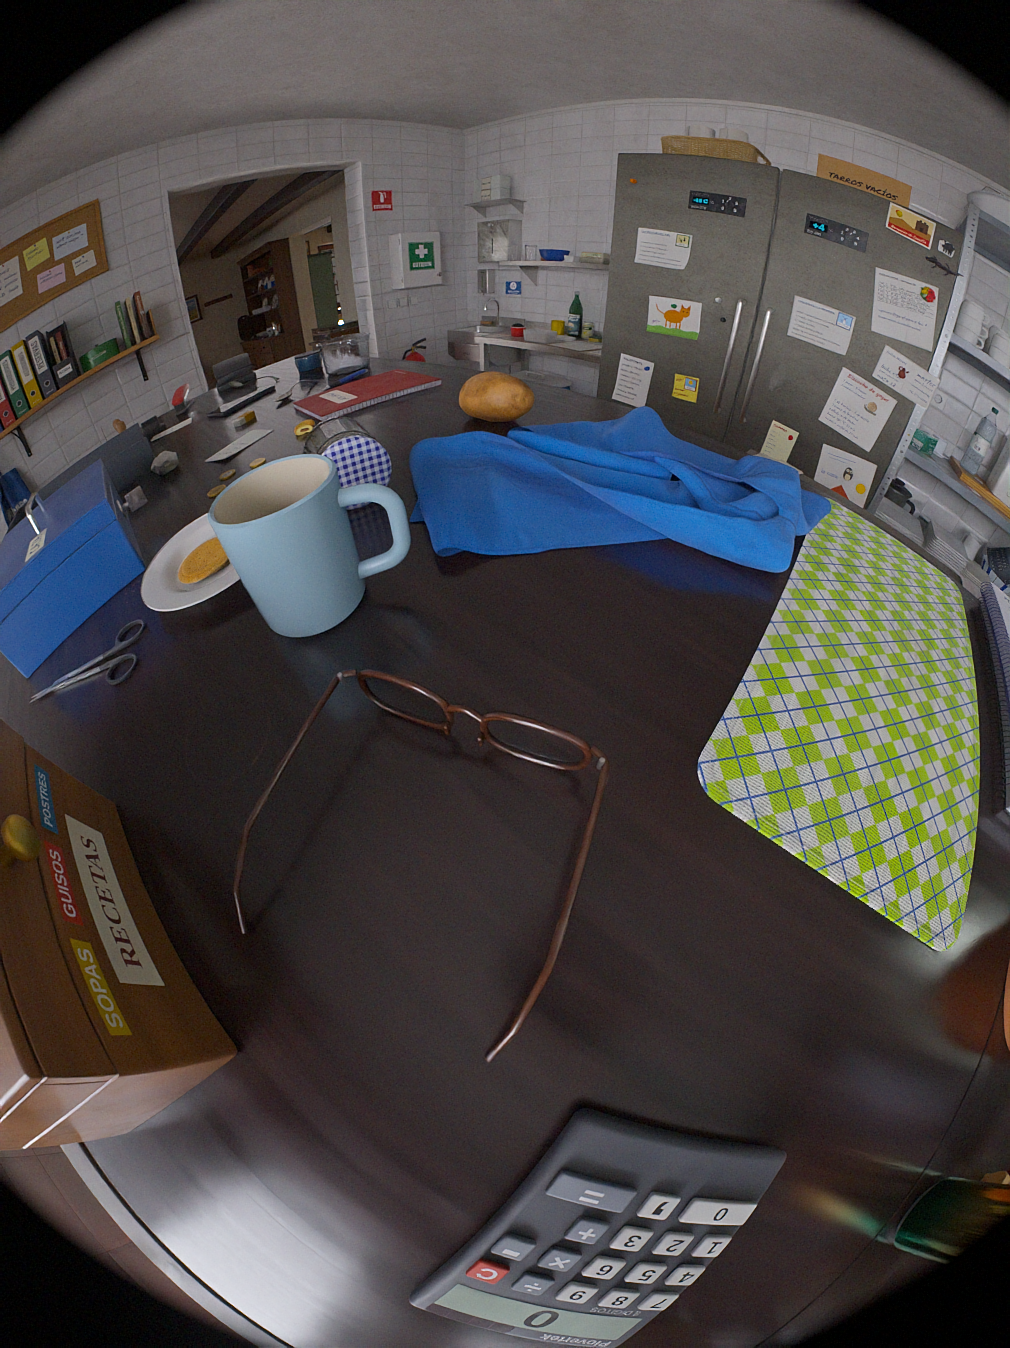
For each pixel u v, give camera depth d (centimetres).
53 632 22.6
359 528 31.7
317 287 338.0
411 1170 7.6
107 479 30.4
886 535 35.7
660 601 26.9
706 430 137.7
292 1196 5.3
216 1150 5.9
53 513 23.5
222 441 49.4
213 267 291.3
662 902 15.6
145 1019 7.0
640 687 22.6
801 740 20.2
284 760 16.3
